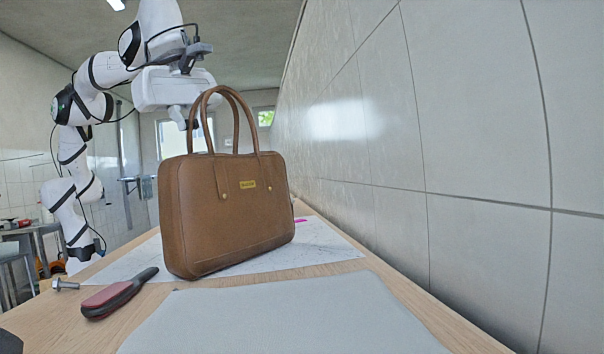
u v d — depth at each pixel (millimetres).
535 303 202
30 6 2044
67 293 420
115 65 698
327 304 368
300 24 1106
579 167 158
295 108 1513
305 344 280
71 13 2262
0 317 329
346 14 582
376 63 481
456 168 311
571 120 160
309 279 459
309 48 997
